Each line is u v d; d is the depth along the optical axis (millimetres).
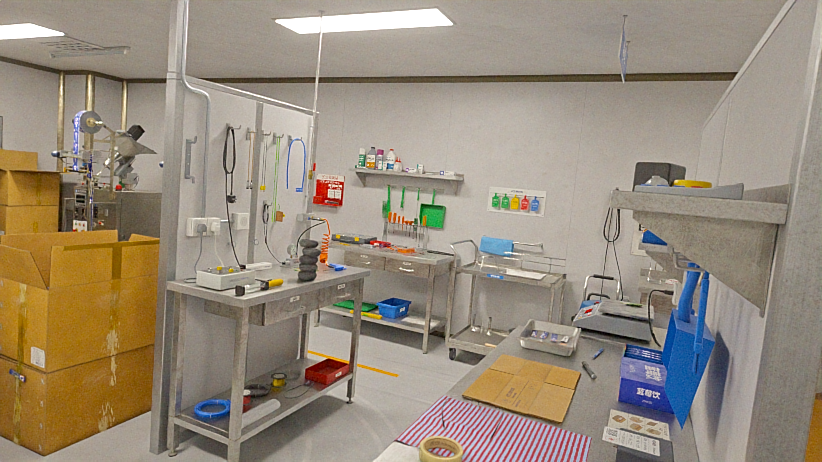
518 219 4372
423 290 4794
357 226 5082
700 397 1332
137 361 2712
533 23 2956
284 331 3171
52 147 6287
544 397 1488
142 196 5536
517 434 1259
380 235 4971
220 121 2508
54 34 4330
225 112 2530
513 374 1655
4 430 2439
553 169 4226
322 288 2706
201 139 2417
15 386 2386
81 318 2402
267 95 5506
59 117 6314
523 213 4345
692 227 835
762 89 1053
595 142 4075
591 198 4106
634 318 2269
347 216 5128
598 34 3051
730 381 979
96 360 2498
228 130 2522
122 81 6448
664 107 3853
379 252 4298
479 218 4524
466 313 4616
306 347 3289
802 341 715
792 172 736
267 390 2737
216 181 2530
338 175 5140
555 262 4252
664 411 1481
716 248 822
